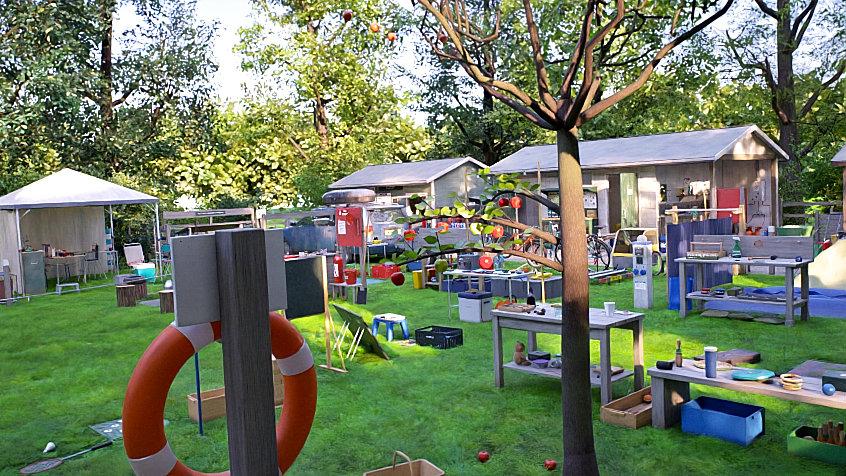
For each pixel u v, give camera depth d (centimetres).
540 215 933.0
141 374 187.3
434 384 666.2
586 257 399.0
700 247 973.7
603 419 545.8
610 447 488.9
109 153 2466.9
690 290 985.2
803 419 528.6
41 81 1881.5
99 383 708.9
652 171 1839.5
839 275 1077.7
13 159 2148.7
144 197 1635.3
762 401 564.2
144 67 2542.6
